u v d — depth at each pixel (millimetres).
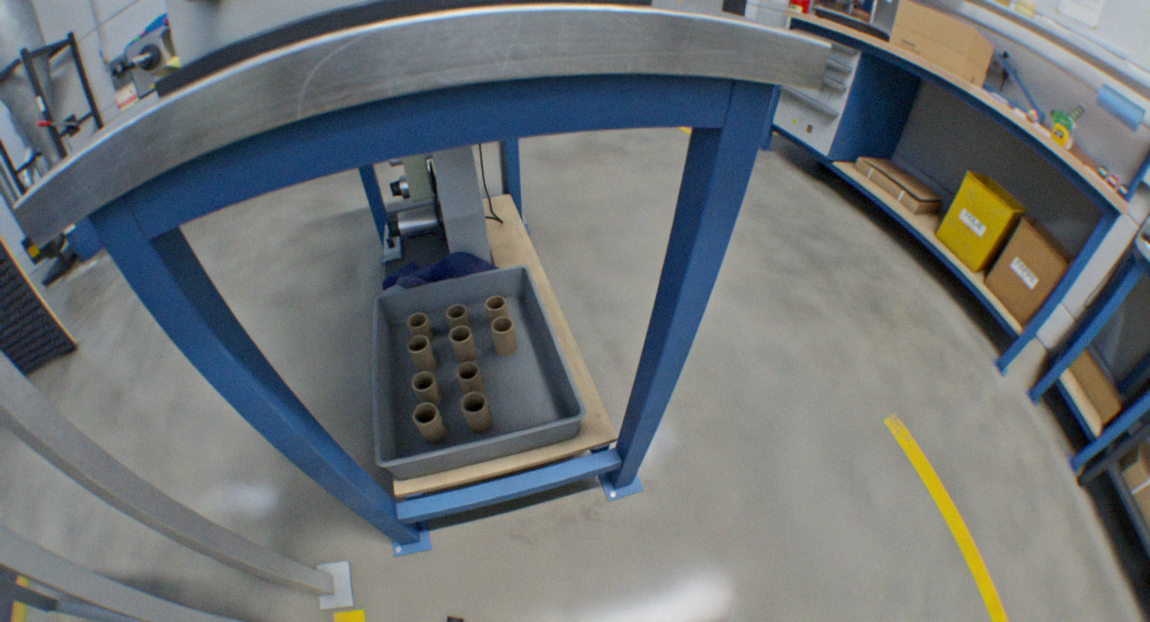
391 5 176
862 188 1656
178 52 139
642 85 231
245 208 1742
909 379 1035
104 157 118
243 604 607
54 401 854
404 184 1065
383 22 149
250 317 1191
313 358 1078
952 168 1506
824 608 636
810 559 714
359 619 635
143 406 914
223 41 151
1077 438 769
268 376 343
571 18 171
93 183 122
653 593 696
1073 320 924
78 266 1554
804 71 222
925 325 1204
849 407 976
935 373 1048
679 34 190
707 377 1053
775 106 1987
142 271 193
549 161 1923
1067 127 663
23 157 1037
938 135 1520
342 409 968
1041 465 744
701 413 978
